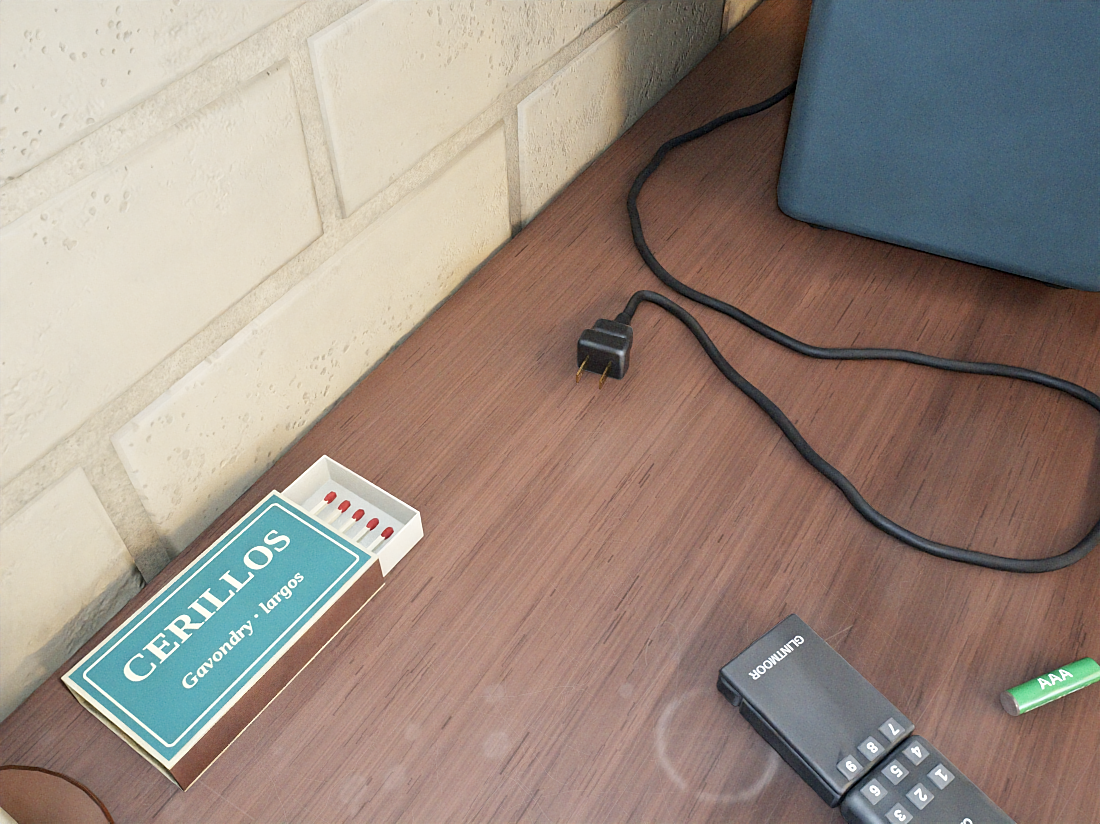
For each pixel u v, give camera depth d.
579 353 0.535
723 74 0.754
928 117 0.531
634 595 0.449
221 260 0.422
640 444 0.509
